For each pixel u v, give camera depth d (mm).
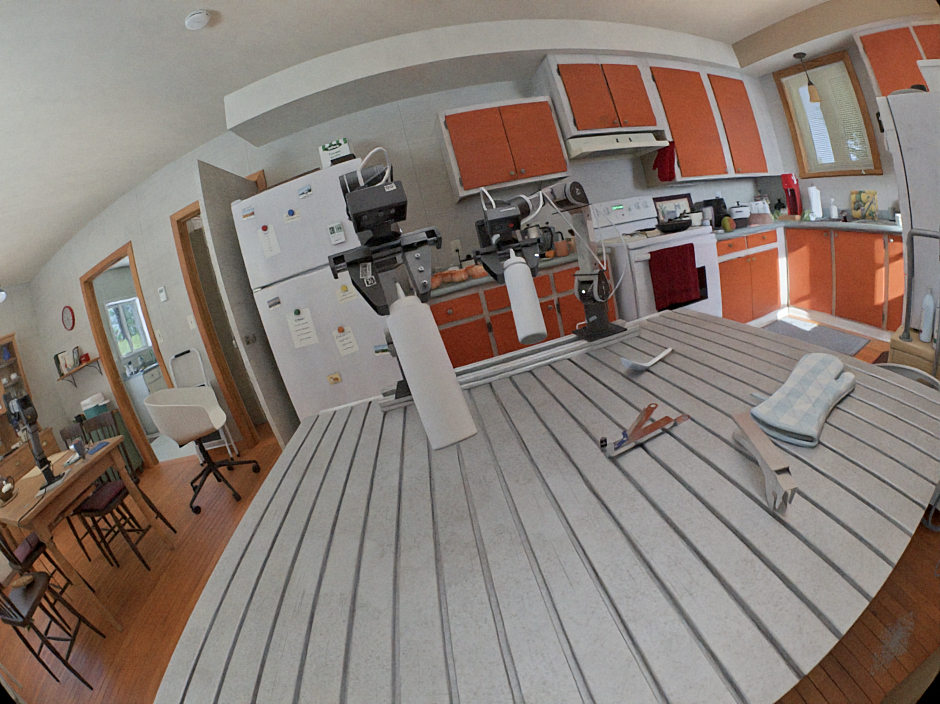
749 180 2644
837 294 1715
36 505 547
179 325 2320
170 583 1100
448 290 1968
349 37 1522
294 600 356
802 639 129
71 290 2016
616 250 2073
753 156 2162
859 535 177
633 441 511
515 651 256
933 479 126
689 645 196
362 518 517
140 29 636
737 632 182
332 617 327
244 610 334
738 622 191
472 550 410
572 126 1996
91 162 1251
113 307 3542
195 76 1222
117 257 2072
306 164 2206
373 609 337
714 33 1696
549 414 703
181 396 2036
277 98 1649
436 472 606
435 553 422
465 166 2067
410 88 2032
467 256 2382
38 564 842
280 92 1641
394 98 2124
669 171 2159
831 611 131
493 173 2098
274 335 1707
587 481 490
